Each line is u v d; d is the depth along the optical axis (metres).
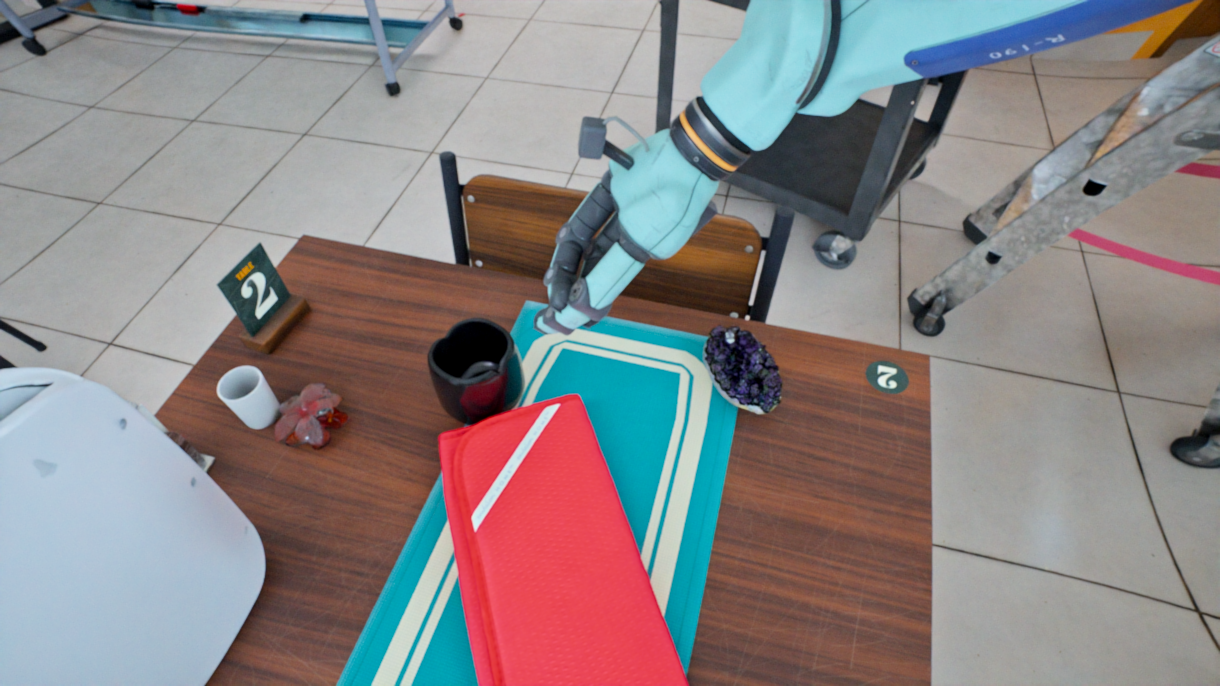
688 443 0.647
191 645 0.498
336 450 0.663
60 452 0.360
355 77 2.633
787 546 0.580
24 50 2.907
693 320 0.751
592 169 2.178
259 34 2.687
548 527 0.562
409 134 2.355
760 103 0.425
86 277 1.960
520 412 0.637
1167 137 1.120
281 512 0.623
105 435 0.388
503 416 0.635
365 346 0.749
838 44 0.396
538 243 0.860
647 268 0.830
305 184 2.195
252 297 0.718
